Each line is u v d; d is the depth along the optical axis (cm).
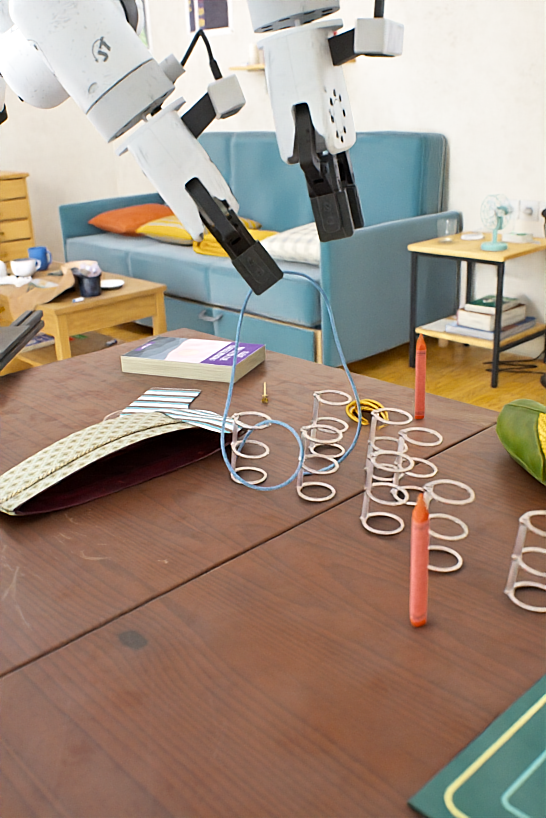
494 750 46.6
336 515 74.0
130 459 86.9
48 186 516.9
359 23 63.4
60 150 516.9
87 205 447.4
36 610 61.9
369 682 52.8
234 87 65.7
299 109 67.2
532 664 53.8
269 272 73.1
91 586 64.7
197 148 67.1
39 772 46.8
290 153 68.1
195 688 53.0
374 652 55.6
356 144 365.6
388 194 358.5
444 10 341.6
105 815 43.8
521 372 336.1
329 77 67.3
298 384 108.3
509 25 323.0
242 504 76.8
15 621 60.7
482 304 326.3
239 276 341.4
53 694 53.0
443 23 343.5
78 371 117.4
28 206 444.1
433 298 357.9
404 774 45.6
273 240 343.6
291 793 44.6
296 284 318.1
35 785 45.9
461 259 315.2
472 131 347.3
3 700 52.6
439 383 327.9
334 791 44.7
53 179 518.2
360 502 76.2
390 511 74.3
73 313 300.6
